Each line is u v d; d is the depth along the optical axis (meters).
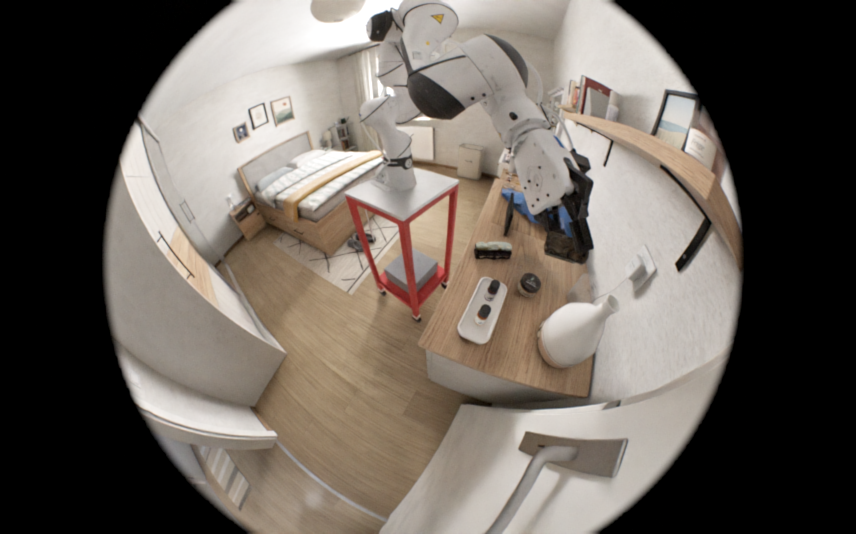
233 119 1.135
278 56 0.875
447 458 0.468
